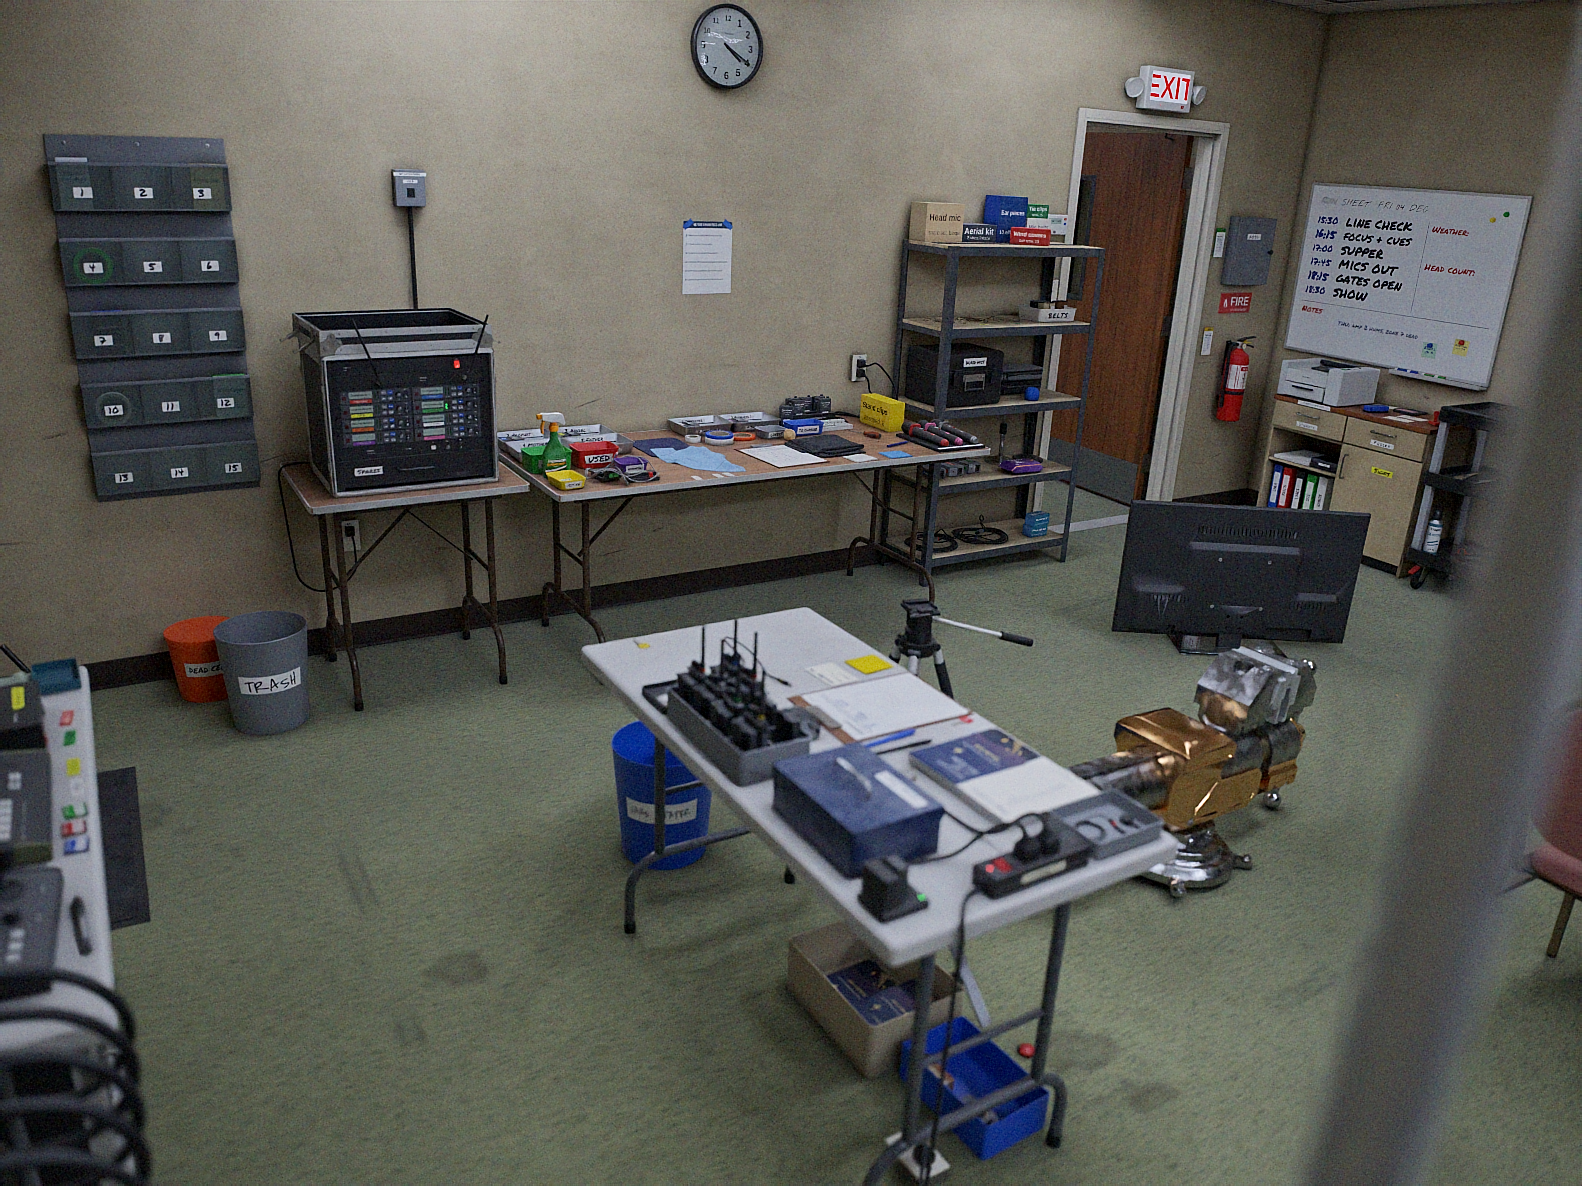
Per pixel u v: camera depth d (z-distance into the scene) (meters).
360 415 3.598
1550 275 0.310
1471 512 5.755
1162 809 3.012
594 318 4.435
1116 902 3.056
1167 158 6.128
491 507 3.970
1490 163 5.416
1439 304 5.725
